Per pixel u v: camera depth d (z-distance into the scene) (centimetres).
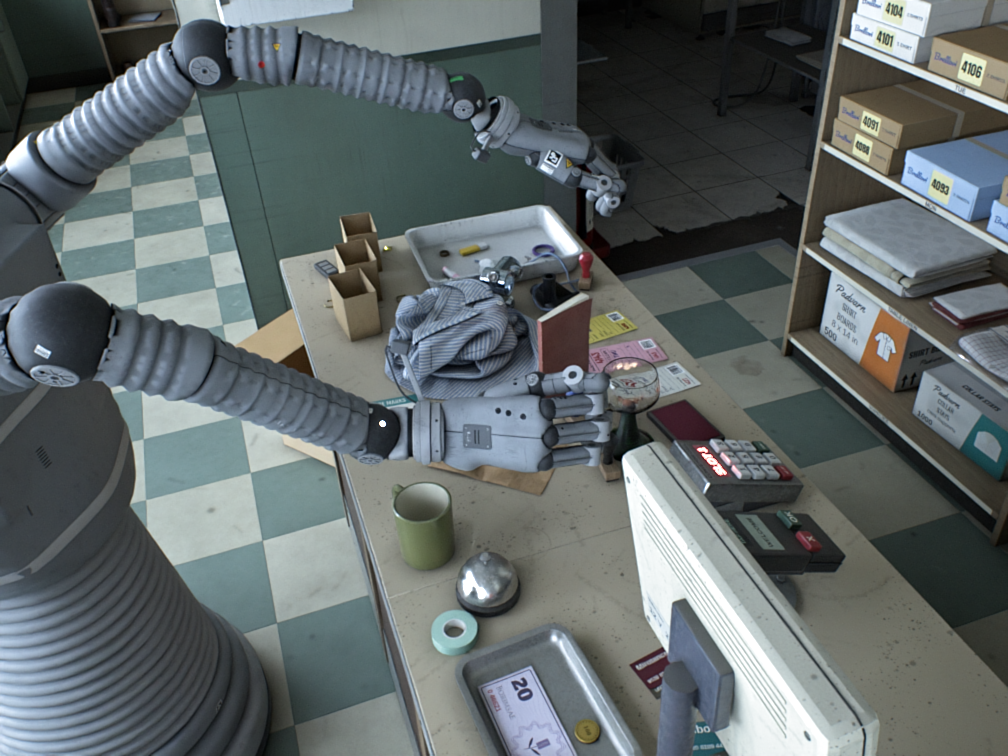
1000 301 249.6
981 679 106.6
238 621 235.2
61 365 95.2
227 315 358.3
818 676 63.4
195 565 251.8
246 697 200.1
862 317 284.1
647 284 359.3
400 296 184.0
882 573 119.8
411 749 203.5
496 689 108.1
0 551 141.7
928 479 262.8
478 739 103.7
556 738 102.6
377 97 151.3
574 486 135.9
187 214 435.2
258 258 303.0
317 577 245.4
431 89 151.1
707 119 495.0
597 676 106.8
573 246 189.1
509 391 121.8
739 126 484.1
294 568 248.5
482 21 284.2
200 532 262.0
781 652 65.2
